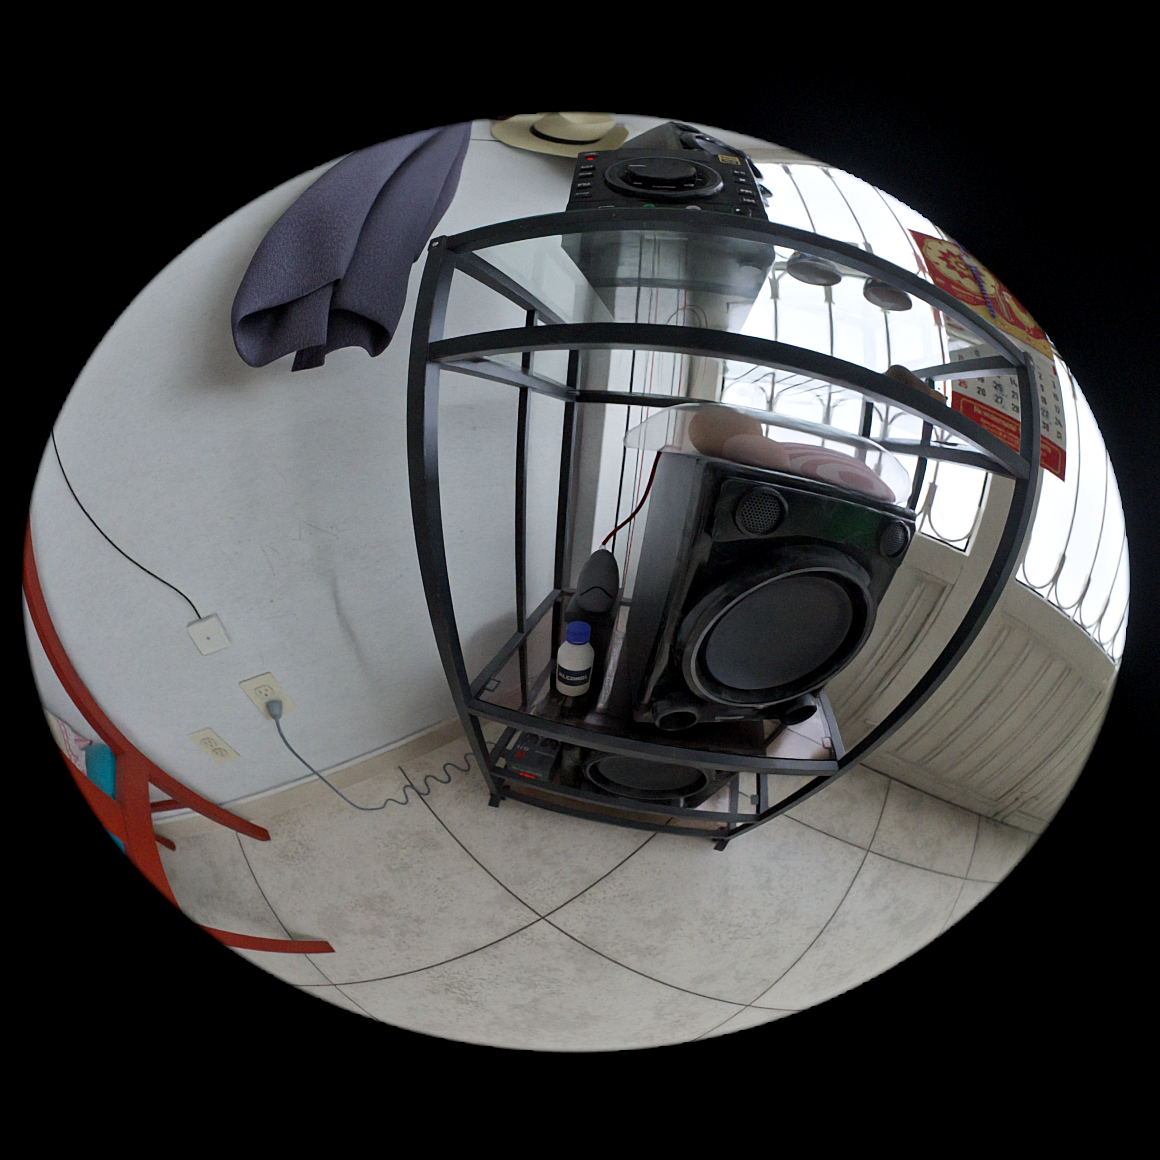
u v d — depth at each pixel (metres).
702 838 0.519
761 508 0.215
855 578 0.228
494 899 0.364
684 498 0.276
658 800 0.537
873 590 0.234
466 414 0.454
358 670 0.512
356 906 0.253
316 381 0.273
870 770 0.605
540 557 0.719
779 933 0.207
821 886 0.302
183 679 0.252
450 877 0.400
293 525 0.348
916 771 0.482
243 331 0.117
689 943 0.243
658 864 0.463
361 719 0.550
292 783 0.438
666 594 0.315
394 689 0.587
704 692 0.309
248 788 0.356
